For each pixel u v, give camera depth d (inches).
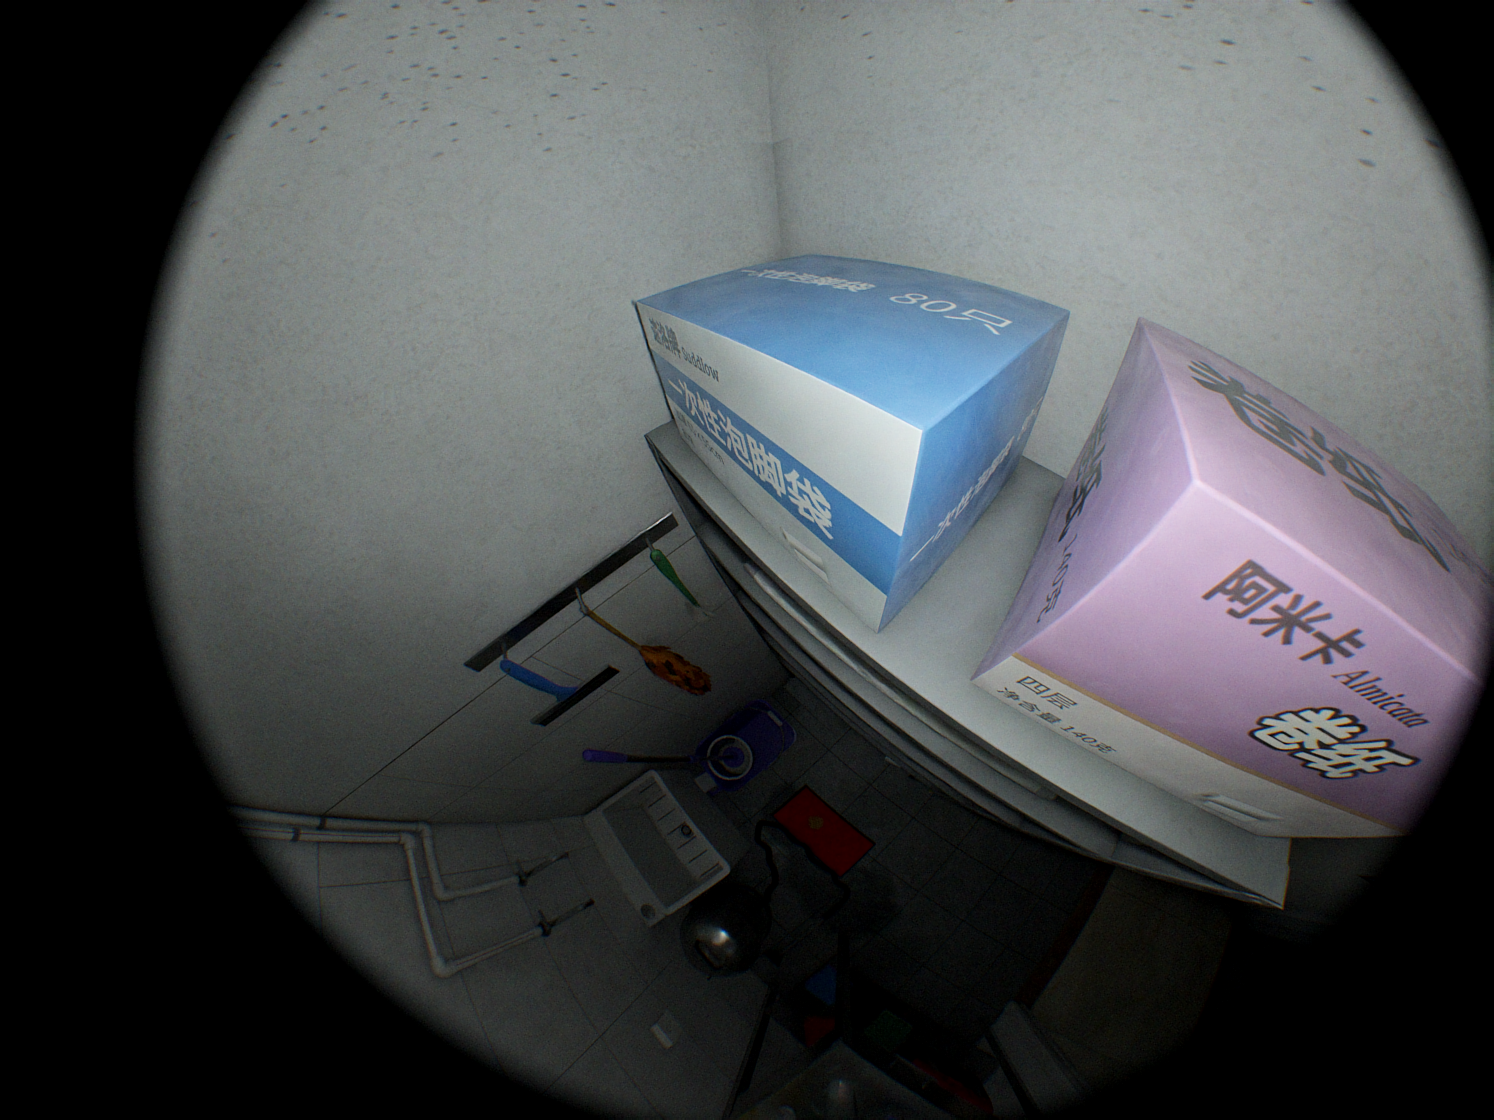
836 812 42.72
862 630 9.54
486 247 7.55
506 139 5.60
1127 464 4.61
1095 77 4.08
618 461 17.94
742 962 13.71
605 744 27.12
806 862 34.61
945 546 9.46
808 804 44.05
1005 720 6.87
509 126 5.34
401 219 4.13
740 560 22.19
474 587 12.20
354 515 5.76
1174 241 5.71
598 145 8.54
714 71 9.29
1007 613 9.28
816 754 52.47
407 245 4.81
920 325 6.87
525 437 12.79
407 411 7.30
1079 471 9.52
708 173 13.09
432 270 6.13
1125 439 5.29
